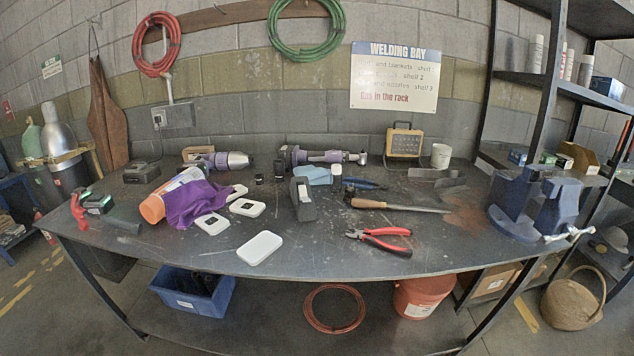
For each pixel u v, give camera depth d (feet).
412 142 2.779
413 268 1.360
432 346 2.543
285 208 2.048
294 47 2.771
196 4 2.414
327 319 3.144
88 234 1.437
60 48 2.384
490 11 2.316
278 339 2.789
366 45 2.723
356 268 1.390
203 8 2.454
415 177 2.641
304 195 1.953
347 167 2.945
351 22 2.598
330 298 3.527
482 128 3.068
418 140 2.764
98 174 3.548
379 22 2.580
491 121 3.117
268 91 3.057
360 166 2.955
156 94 3.003
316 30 2.660
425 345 2.579
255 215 1.897
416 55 2.744
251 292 3.576
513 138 3.219
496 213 1.740
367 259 1.462
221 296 3.051
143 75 2.845
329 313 3.249
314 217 1.860
